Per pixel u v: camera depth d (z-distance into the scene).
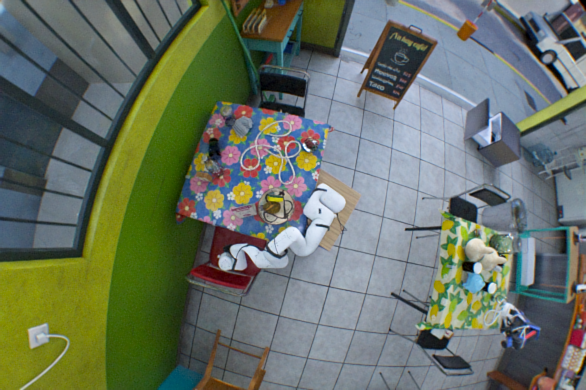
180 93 0.897
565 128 1.221
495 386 1.363
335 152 1.918
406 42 1.298
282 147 1.120
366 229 1.804
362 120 1.988
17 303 0.241
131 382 0.803
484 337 1.601
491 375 1.418
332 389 1.535
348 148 1.929
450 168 1.934
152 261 1.021
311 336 1.635
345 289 1.713
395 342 1.623
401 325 1.654
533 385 0.757
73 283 0.482
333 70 2.095
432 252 1.777
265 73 1.169
